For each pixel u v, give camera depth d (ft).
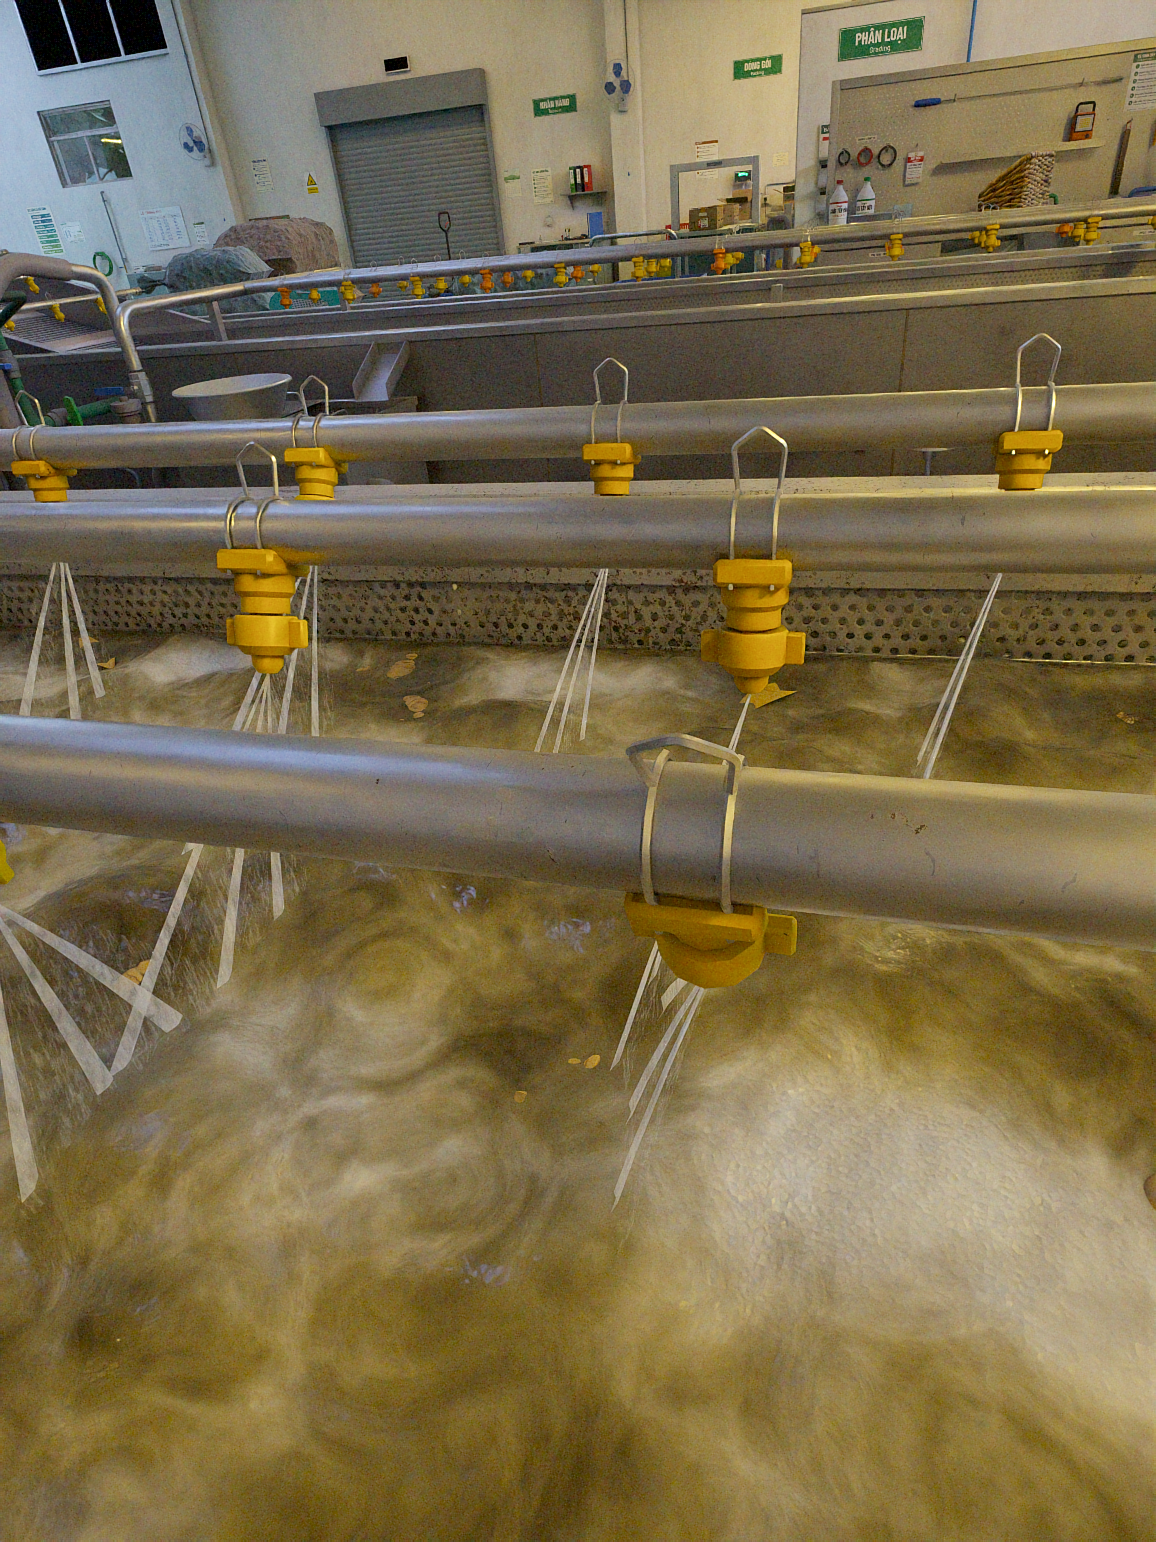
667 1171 1.282
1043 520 1.140
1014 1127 1.308
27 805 0.818
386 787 0.711
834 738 2.249
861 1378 1.035
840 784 0.639
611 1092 1.439
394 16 38.616
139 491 3.773
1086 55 13.001
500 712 2.433
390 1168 1.332
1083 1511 0.923
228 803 0.750
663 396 8.470
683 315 8.019
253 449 2.179
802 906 0.646
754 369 8.130
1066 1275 1.118
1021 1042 1.404
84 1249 1.259
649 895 0.669
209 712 2.743
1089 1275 1.119
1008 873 0.584
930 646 2.610
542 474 9.211
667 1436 1.018
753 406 1.841
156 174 44.914
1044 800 0.602
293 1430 1.070
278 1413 1.088
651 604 2.775
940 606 2.538
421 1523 0.985
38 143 45.641
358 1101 1.424
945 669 2.467
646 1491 0.975
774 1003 1.532
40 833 2.217
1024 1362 1.022
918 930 1.649
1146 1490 0.930
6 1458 1.046
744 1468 1.001
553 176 40.305
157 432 2.243
